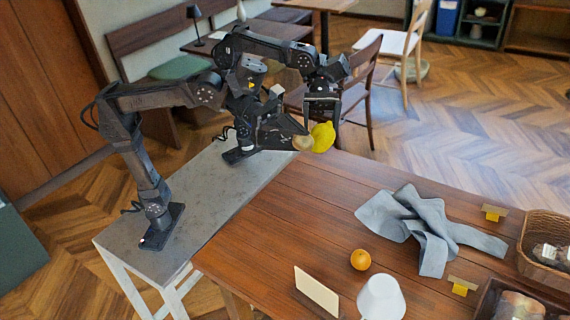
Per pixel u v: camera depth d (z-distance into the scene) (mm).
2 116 2196
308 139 790
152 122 2690
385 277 715
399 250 963
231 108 856
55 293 1836
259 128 791
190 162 1382
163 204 1045
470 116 2683
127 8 2496
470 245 948
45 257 1973
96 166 2637
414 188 1045
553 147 2335
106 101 824
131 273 1890
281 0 2877
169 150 2705
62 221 2232
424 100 2909
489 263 907
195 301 1733
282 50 1072
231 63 1141
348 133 2660
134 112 931
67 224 2208
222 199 1212
